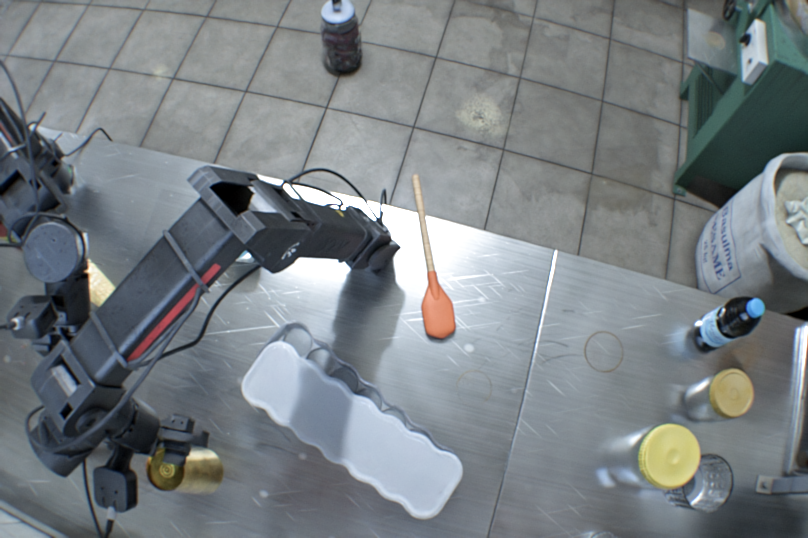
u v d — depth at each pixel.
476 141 2.013
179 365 0.898
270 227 0.519
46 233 0.562
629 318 0.934
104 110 2.040
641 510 0.845
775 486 0.835
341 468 0.860
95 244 0.954
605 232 1.926
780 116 1.466
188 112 2.035
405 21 2.162
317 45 2.124
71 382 0.498
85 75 2.090
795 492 0.773
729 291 1.675
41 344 0.633
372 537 0.831
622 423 0.885
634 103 2.079
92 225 0.964
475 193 1.956
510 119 2.046
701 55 1.544
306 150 1.992
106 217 0.969
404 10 2.179
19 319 0.545
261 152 1.988
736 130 1.597
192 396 0.885
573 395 0.897
